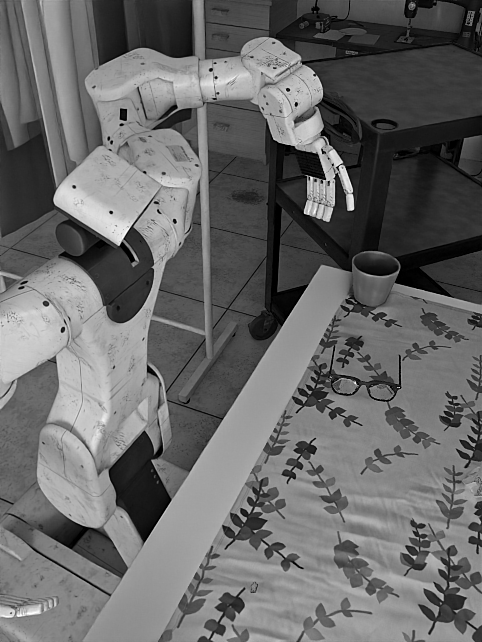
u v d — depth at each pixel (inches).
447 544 39.58
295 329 55.58
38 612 30.35
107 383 37.75
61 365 38.81
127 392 40.66
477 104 65.93
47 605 31.34
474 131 63.60
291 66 45.11
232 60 46.50
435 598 36.88
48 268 32.05
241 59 45.89
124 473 45.18
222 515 41.02
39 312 30.13
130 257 36.21
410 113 63.75
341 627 35.51
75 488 42.80
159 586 37.27
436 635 35.24
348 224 76.20
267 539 39.69
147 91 46.61
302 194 81.91
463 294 109.79
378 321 56.53
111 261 33.48
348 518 40.93
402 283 99.03
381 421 47.39
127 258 34.27
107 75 45.24
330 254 73.42
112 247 33.90
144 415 45.68
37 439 83.81
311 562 38.53
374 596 36.93
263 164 147.38
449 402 48.98
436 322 56.52
